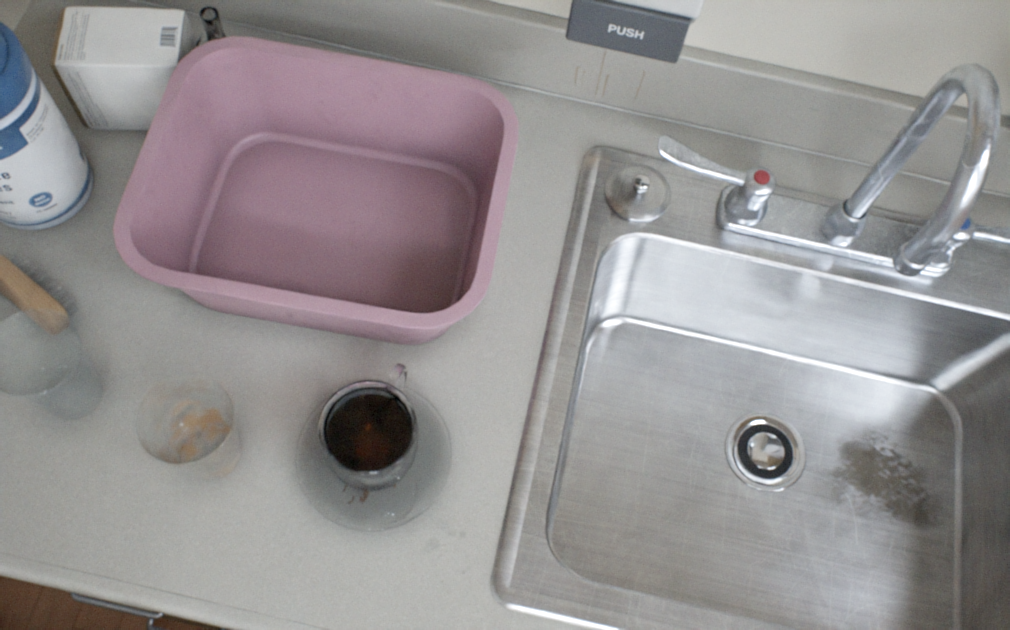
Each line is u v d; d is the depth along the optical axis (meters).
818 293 1.001
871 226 0.983
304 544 0.818
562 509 1.022
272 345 0.892
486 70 1.032
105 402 0.856
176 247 0.891
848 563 1.022
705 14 0.918
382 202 0.964
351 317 0.787
